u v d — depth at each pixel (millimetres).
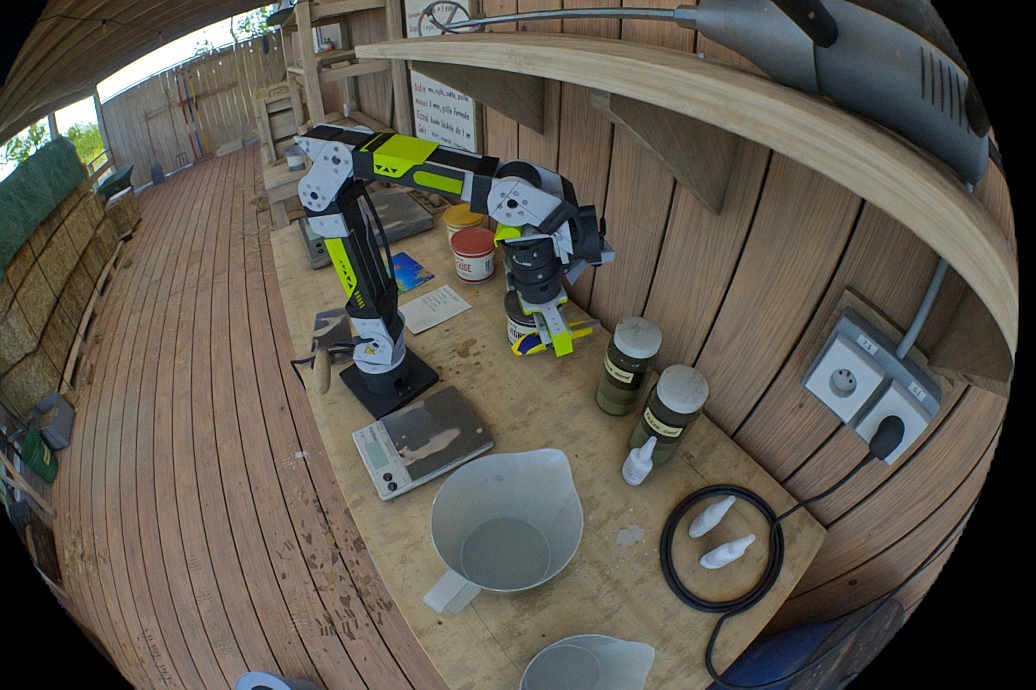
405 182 419
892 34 93
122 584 743
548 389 696
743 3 196
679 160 371
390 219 1124
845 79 151
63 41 956
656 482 536
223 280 2486
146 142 4571
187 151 5176
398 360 650
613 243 726
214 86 4873
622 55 189
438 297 906
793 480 479
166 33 3179
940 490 184
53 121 2081
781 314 453
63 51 1025
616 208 684
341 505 1298
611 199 686
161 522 1082
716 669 274
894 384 258
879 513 303
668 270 628
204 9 3032
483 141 998
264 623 865
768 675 244
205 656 657
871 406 296
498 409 666
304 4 887
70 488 1001
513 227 448
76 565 644
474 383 713
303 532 1191
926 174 78
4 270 814
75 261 1901
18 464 847
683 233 572
